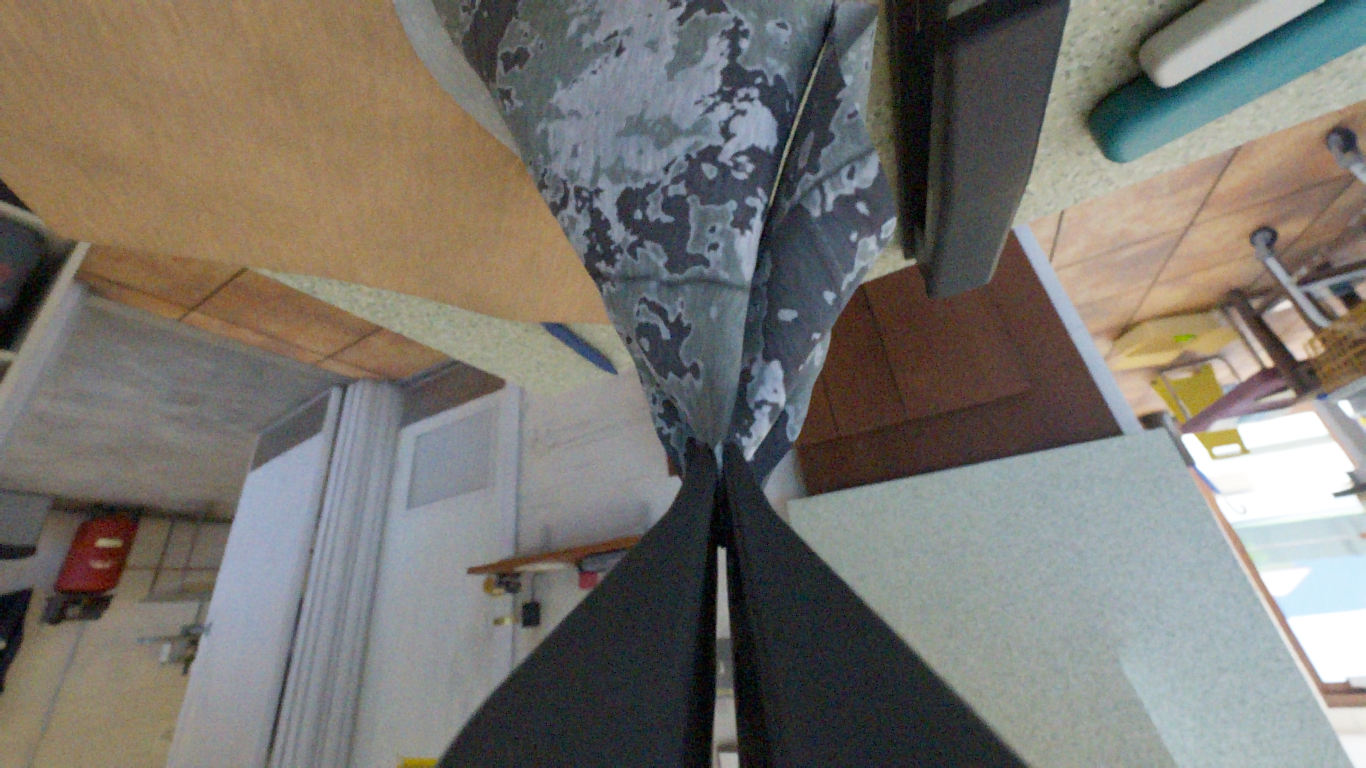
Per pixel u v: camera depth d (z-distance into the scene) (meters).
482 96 0.189
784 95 0.112
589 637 0.053
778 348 0.104
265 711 1.681
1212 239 1.898
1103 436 0.866
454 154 0.213
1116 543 0.787
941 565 0.894
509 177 0.227
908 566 0.919
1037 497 0.854
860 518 0.984
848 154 0.097
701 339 0.102
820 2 0.121
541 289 0.296
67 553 3.286
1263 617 0.690
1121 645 0.751
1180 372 3.243
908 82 0.201
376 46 0.171
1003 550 0.856
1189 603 0.729
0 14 0.154
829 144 0.100
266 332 1.829
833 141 0.099
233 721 1.782
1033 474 0.867
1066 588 0.801
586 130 0.125
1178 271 2.087
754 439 0.105
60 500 3.313
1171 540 0.758
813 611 0.055
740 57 0.111
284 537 2.024
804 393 0.115
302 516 1.986
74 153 0.197
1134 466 0.804
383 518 2.039
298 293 1.649
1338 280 1.727
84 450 2.620
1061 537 0.823
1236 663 0.690
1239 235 1.892
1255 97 0.204
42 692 3.186
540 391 0.448
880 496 0.978
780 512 1.152
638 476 1.385
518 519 1.558
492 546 1.683
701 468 0.091
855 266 0.103
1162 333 2.433
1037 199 0.283
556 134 0.131
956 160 0.179
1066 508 0.831
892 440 1.037
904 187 0.253
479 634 1.582
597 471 1.464
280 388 2.224
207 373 2.046
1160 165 0.268
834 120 0.100
